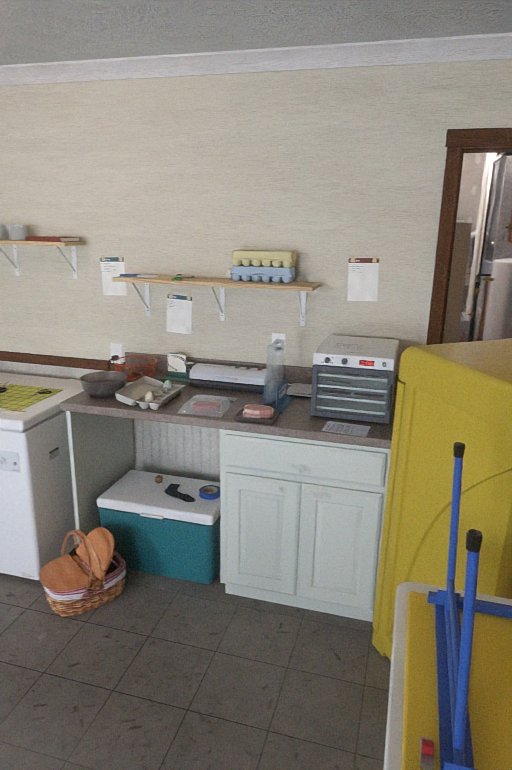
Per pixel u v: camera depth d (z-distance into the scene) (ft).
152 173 9.210
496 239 16.052
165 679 7.225
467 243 10.293
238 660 7.557
